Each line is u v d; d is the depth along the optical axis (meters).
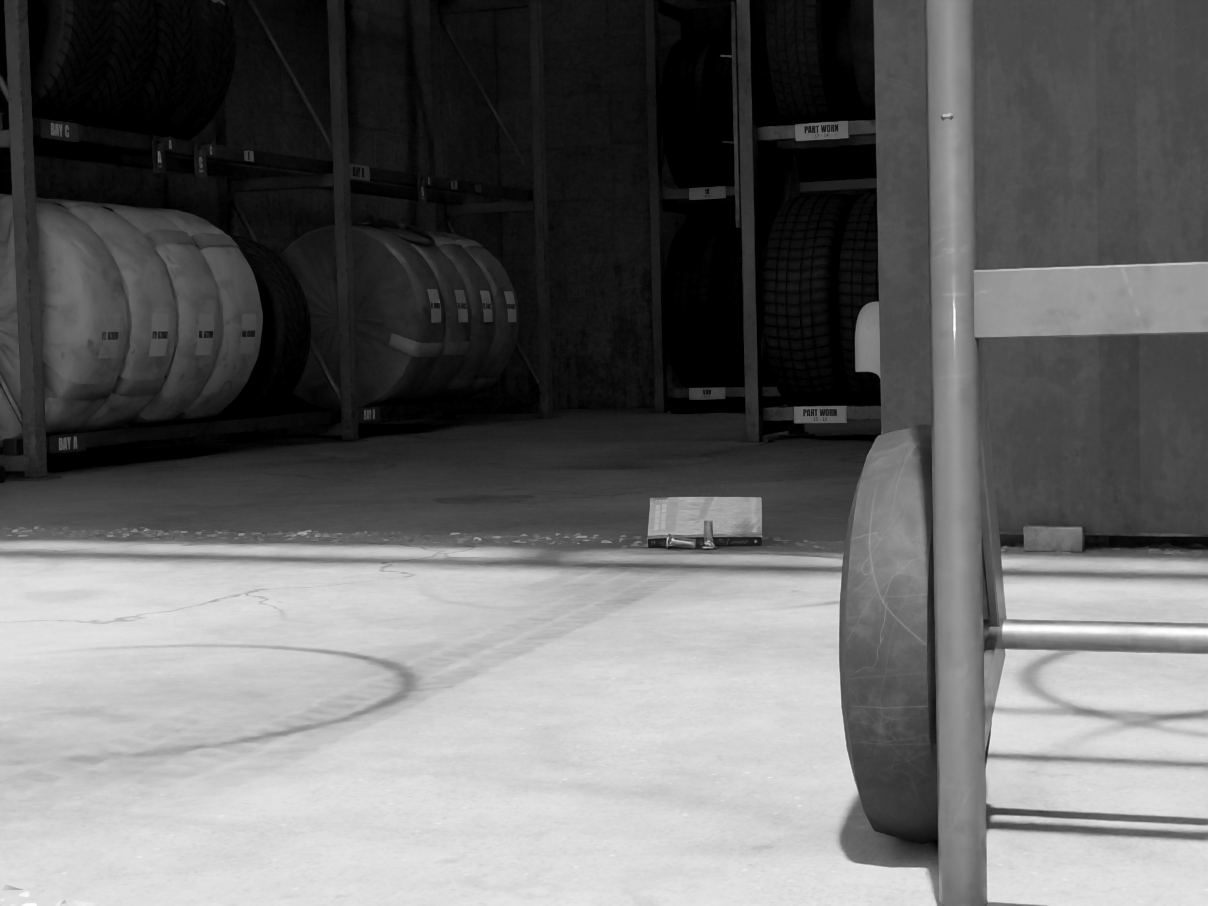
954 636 1.014
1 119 4.749
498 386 8.670
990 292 1.005
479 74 8.499
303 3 7.129
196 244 5.379
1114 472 2.669
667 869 1.141
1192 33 2.598
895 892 1.083
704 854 1.172
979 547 1.017
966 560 1.012
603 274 8.536
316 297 6.641
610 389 8.557
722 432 6.218
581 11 8.497
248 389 5.790
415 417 7.934
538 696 1.705
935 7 0.999
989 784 1.333
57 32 4.818
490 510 3.586
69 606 2.390
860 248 5.334
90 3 4.865
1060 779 1.342
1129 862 1.130
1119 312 0.986
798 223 5.453
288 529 3.318
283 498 3.996
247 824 1.275
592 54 8.490
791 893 1.086
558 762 1.437
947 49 0.996
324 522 3.431
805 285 5.366
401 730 1.571
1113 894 1.068
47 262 4.844
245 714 1.657
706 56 7.633
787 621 2.110
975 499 1.013
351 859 1.182
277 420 5.917
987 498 1.110
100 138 5.111
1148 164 2.634
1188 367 2.629
